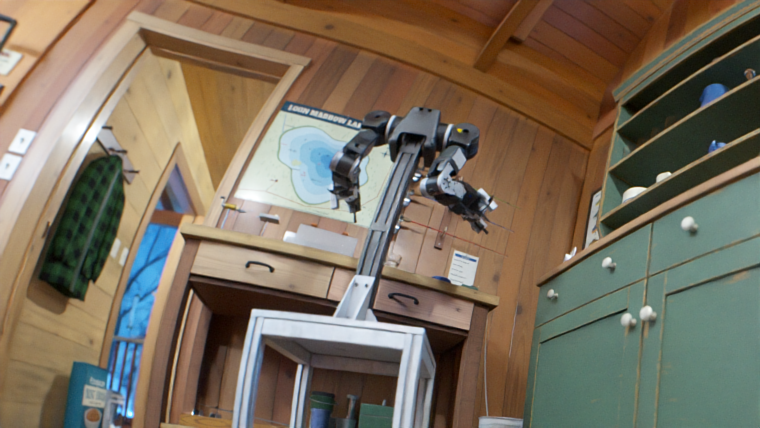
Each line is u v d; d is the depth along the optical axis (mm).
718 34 1233
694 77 1308
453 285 1351
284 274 885
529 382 1374
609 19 2040
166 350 566
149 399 521
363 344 711
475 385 1456
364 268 832
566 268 1289
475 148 1007
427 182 893
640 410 943
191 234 567
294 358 803
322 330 659
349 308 808
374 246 844
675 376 889
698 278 864
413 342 774
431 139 885
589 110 2386
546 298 1370
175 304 575
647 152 1486
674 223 942
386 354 941
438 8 1413
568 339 1232
